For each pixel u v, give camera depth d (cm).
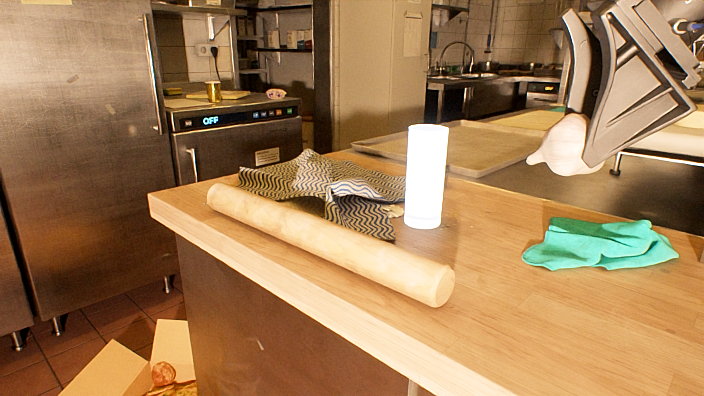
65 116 158.3
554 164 38.4
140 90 174.7
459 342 42.6
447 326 45.0
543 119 169.6
